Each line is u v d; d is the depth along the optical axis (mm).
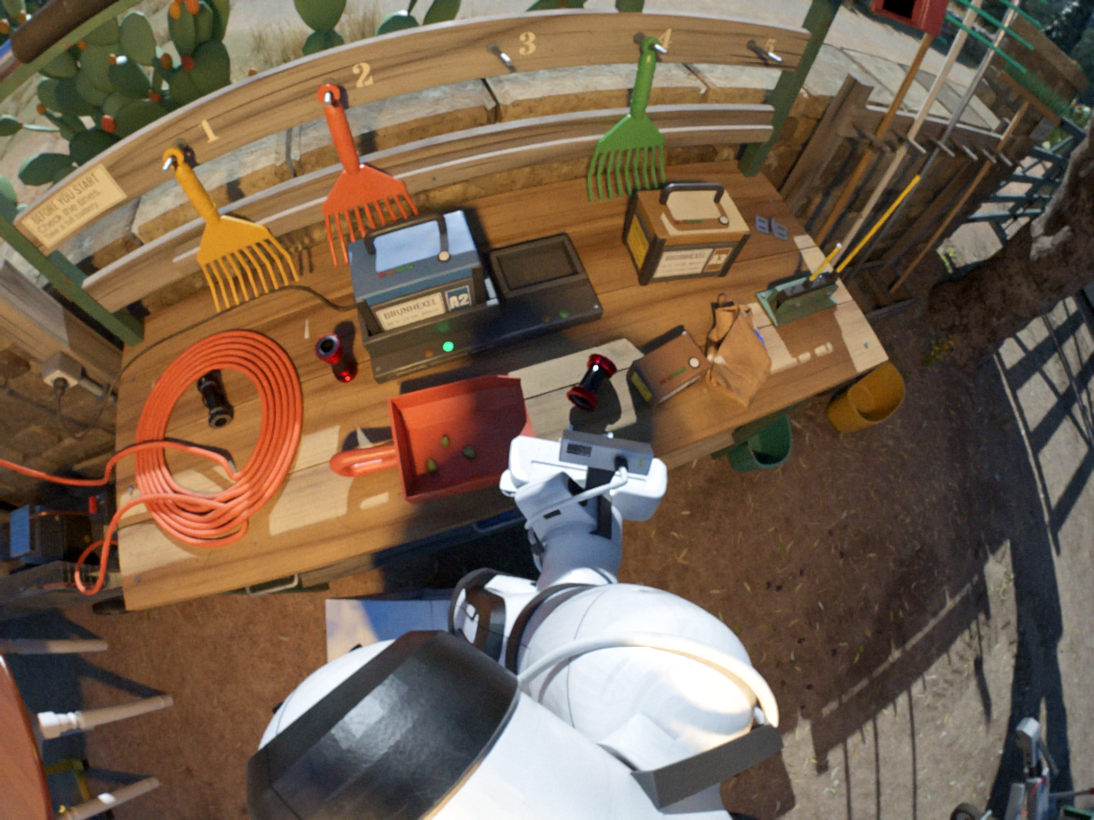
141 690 1095
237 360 694
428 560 1405
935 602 1373
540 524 460
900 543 1473
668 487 1536
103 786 862
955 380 1795
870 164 1185
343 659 115
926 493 1559
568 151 699
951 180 1393
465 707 98
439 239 612
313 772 73
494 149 666
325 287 770
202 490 616
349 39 2465
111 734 982
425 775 79
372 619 655
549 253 778
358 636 642
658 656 154
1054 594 1342
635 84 598
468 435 675
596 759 110
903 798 1038
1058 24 6537
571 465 533
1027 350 1955
